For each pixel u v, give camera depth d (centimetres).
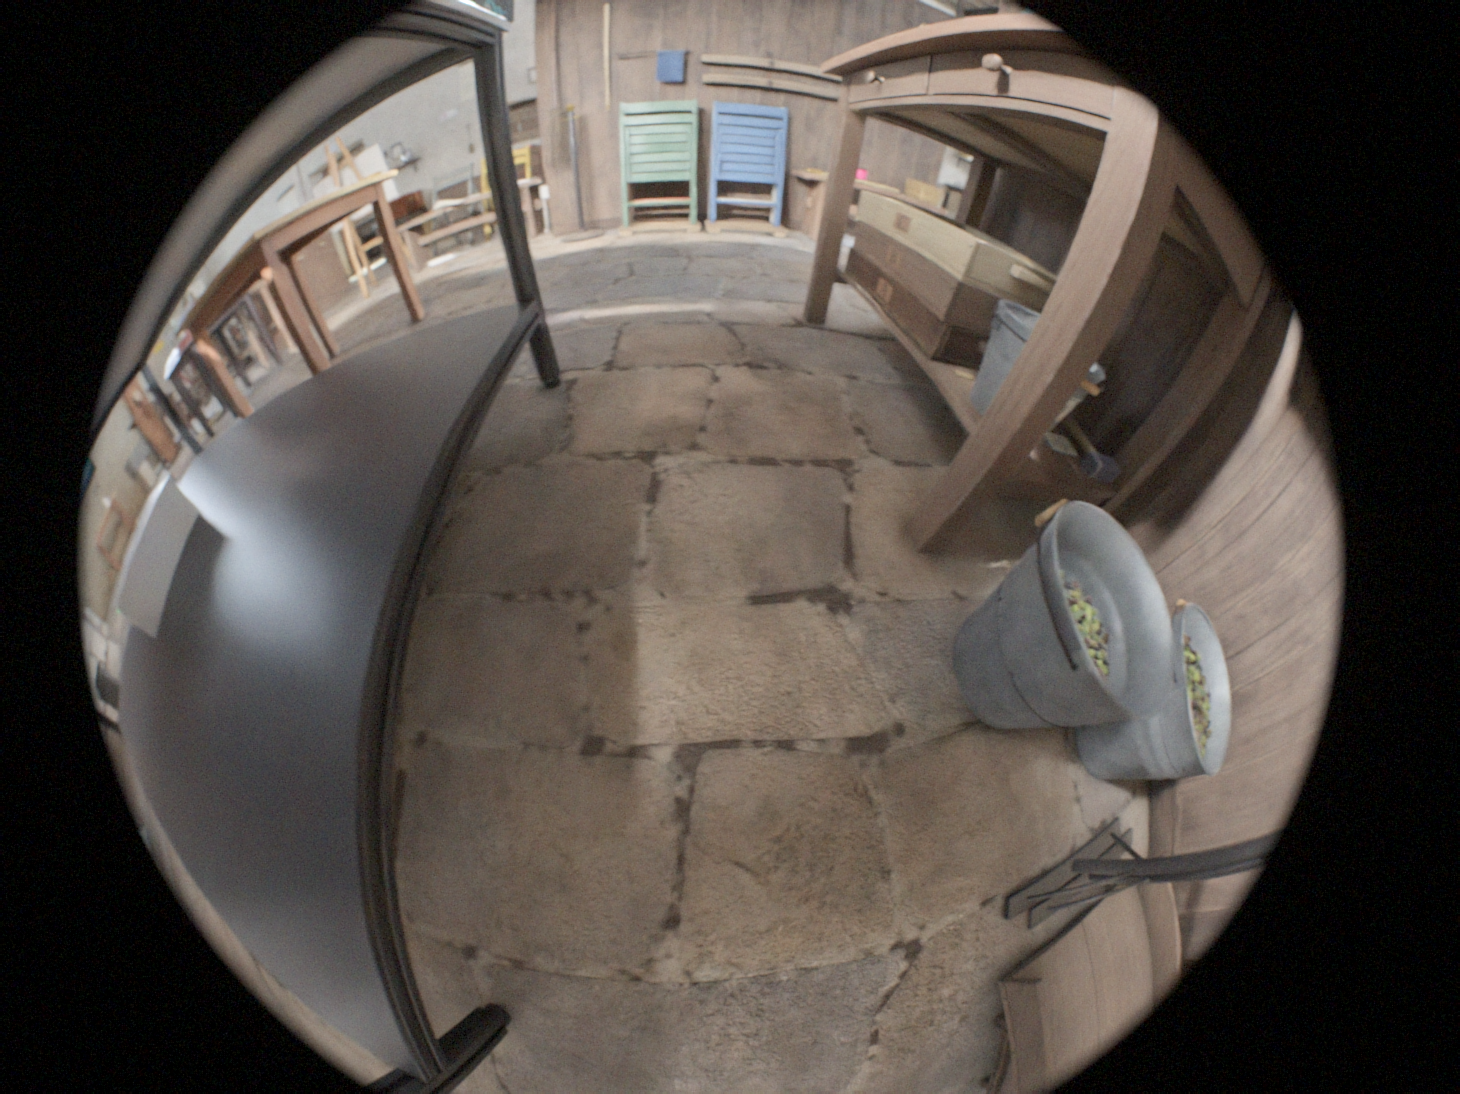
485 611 50.9
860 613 53.1
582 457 67.7
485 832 35.0
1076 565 39.4
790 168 148.2
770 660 49.2
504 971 23.9
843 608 53.7
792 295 114.0
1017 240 56.5
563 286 119.3
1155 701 20.7
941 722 44.5
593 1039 19.0
